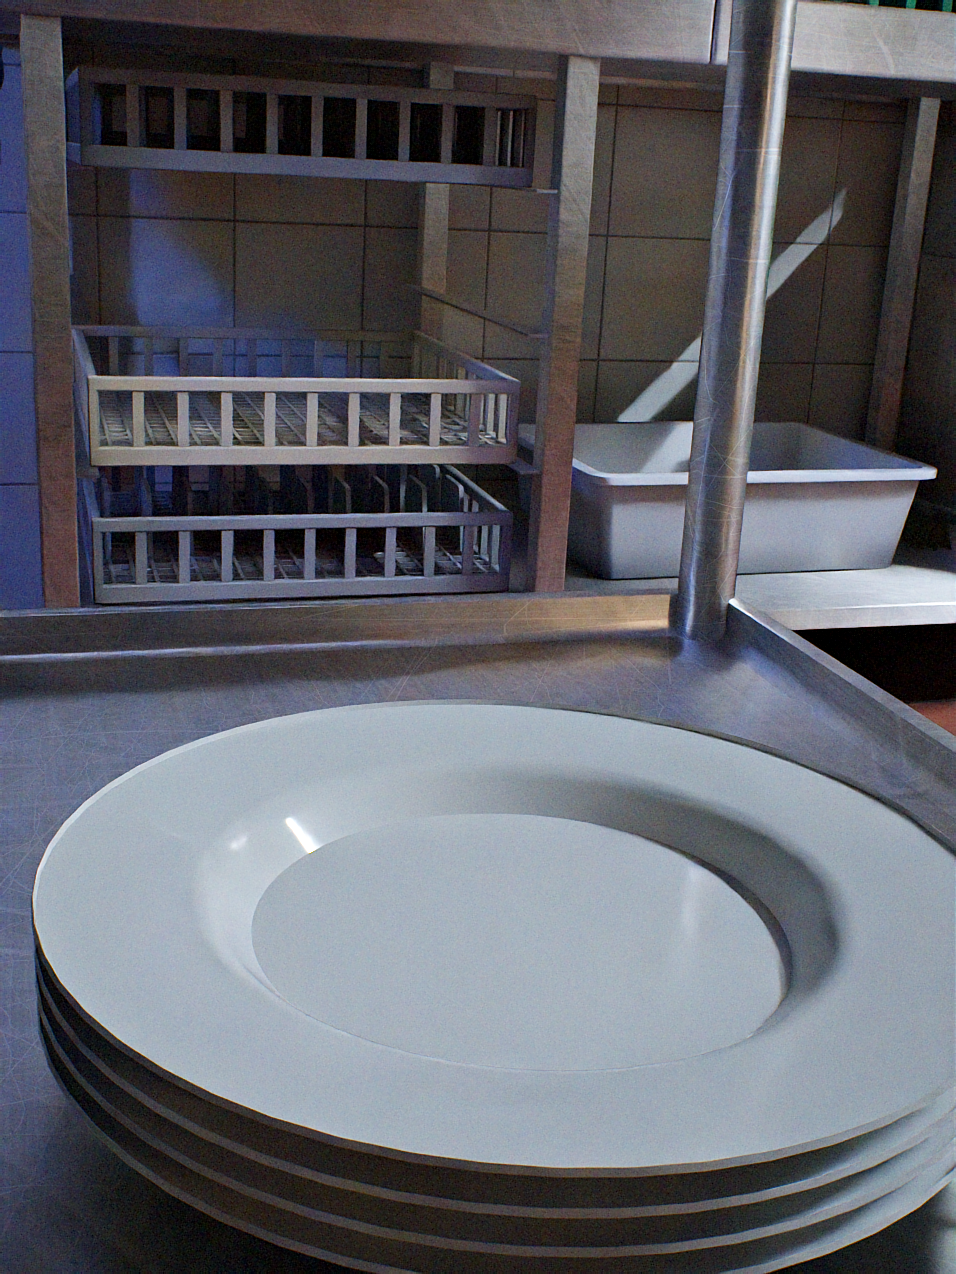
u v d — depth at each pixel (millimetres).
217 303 2291
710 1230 246
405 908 342
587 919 341
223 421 1702
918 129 2432
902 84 2127
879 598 1998
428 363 2158
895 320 2526
